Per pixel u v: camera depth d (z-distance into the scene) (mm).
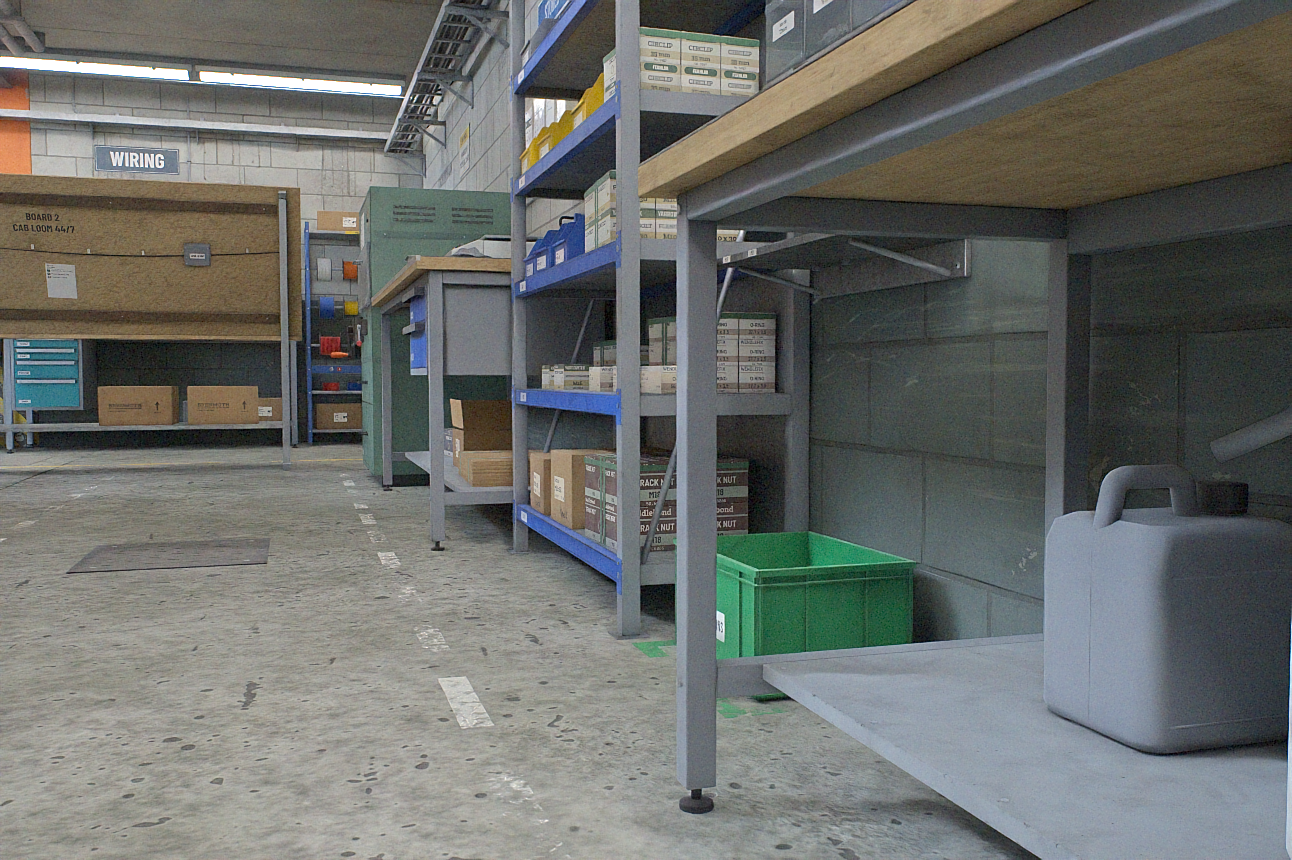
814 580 1885
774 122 1007
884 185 1319
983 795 966
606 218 2465
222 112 8874
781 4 2305
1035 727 1153
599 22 2767
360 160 9199
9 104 8436
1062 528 1173
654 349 2800
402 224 5419
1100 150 1116
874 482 2167
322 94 9089
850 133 955
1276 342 1279
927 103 840
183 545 3568
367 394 5803
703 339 1365
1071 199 1427
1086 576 1132
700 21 2760
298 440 9154
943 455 1936
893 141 901
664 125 2548
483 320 3527
